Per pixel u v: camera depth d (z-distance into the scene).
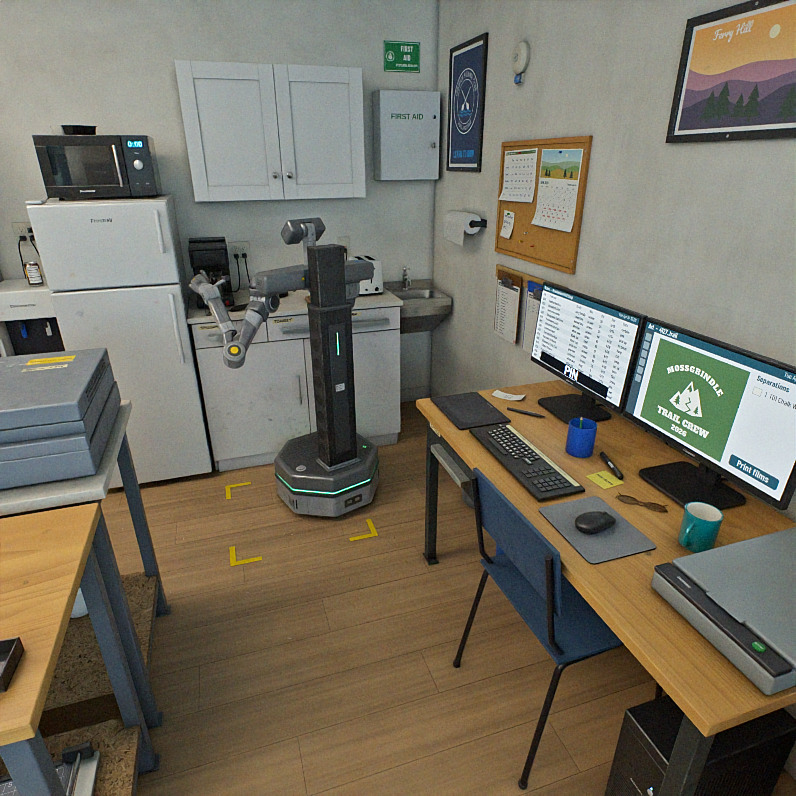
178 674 1.839
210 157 2.680
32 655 0.861
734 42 1.392
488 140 2.665
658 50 1.630
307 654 1.910
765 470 1.257
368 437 3.259
